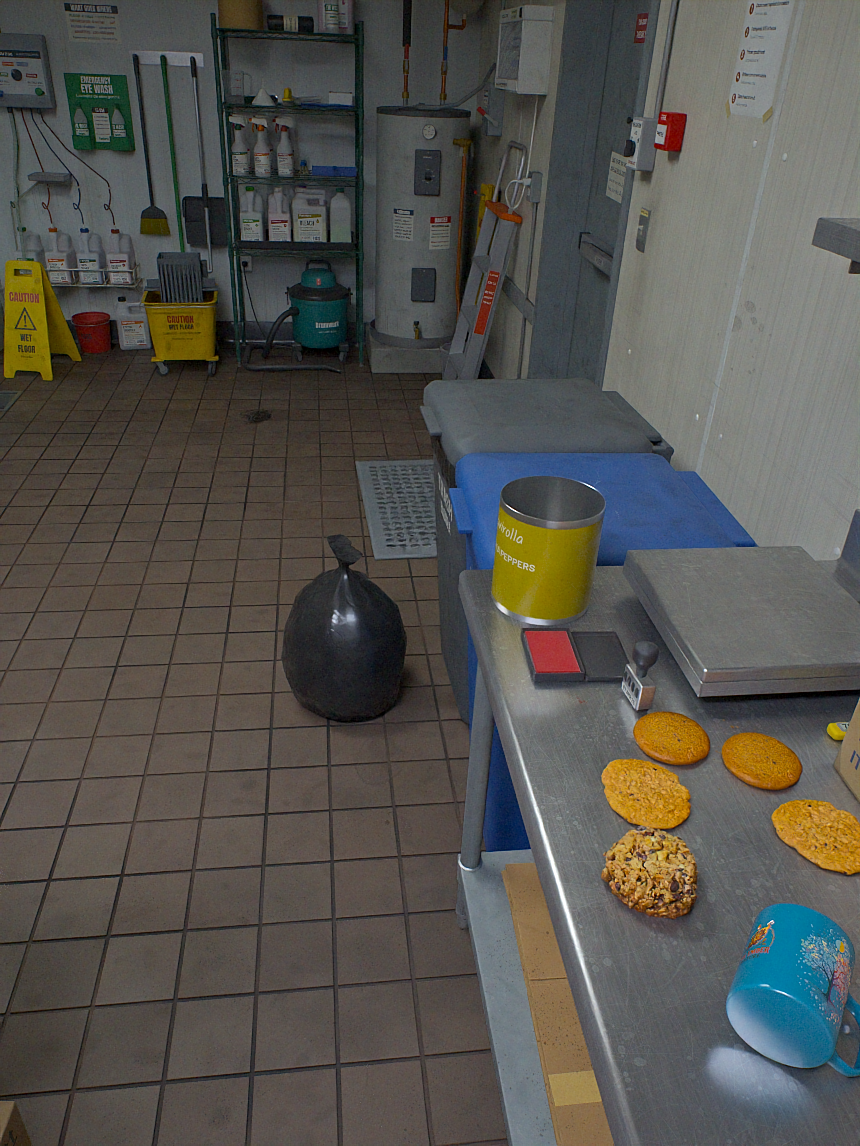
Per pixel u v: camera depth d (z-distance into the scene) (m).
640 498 1.647
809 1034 0.694
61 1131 1.459
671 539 1.519
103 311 5.272
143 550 3.160
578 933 0.832
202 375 4.899
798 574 1.317
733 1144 0.673
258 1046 1.596
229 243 4.707
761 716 1.125
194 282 4.838
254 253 4.751
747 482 1.918
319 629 2.243
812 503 1.667
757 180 1.840
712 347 2.070
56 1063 1.555
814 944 0.731
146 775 2.187
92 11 4.486
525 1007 1.472
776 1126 0.686
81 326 5.081
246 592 2.942
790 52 1.696
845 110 1.531
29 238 4.907
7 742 2.270
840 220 1.096
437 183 4.558
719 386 2.039
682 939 0.831
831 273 1.585
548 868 0.904
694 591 1.262
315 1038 1.614
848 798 1.003
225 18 4.201
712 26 2.025
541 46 3.356
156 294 5.029
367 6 4.618
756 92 1.831
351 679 2.263
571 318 3.674
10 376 4.722
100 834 2.012
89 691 2.457
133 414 4.344
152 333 4.719
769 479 1.824
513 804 1.820
